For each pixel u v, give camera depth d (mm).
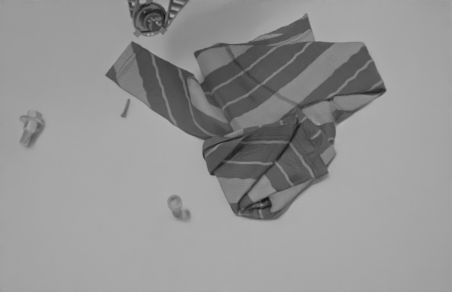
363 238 1133
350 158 1174
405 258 1121
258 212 1139
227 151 1136
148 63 1231
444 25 1247
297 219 1144
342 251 1127
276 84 1209
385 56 1230
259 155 1139
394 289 1107
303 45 1224
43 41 1251
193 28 1253
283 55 1227
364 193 1156
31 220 1151
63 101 1215
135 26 1075
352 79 1201
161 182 1167
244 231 1140
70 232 1144
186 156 1180
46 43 1249
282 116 1191
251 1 1268
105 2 1272
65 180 1171
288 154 1156
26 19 1265
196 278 1118
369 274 1115
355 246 1129
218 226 1143
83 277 1121
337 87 1198
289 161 1152
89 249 1135
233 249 1131
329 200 1153
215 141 1150
